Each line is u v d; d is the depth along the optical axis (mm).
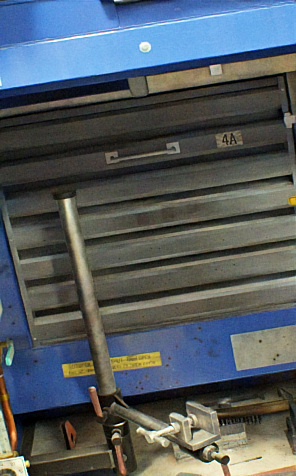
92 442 2133
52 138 1895
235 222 1999
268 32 1306
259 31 1305
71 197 1769
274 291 1998
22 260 1958
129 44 1301
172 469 1948
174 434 1641
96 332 1840
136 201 1977
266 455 1945
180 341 1997
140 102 1886
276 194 1946
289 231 1967
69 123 1889
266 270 1987
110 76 1411
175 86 1535
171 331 1991
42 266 1959
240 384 2535
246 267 1982
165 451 2033
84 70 1306
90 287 1820
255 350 2007
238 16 1299
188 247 1967
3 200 1921
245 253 1991
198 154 1921
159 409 2256
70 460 1900
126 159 1877
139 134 1943
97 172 1958
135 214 1942
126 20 1294
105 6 1289
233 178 1933
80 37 1295
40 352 1988
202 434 1635
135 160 1914
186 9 1295
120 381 2013
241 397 2211
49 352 1989
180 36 1301
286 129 1913
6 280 1946
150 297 2030
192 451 1633
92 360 1867
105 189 1926
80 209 1975
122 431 1887
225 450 1983
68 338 2004
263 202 1949
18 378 2000
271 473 1851
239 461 1938
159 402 2297
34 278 1968
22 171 1908
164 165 1961
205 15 1298
